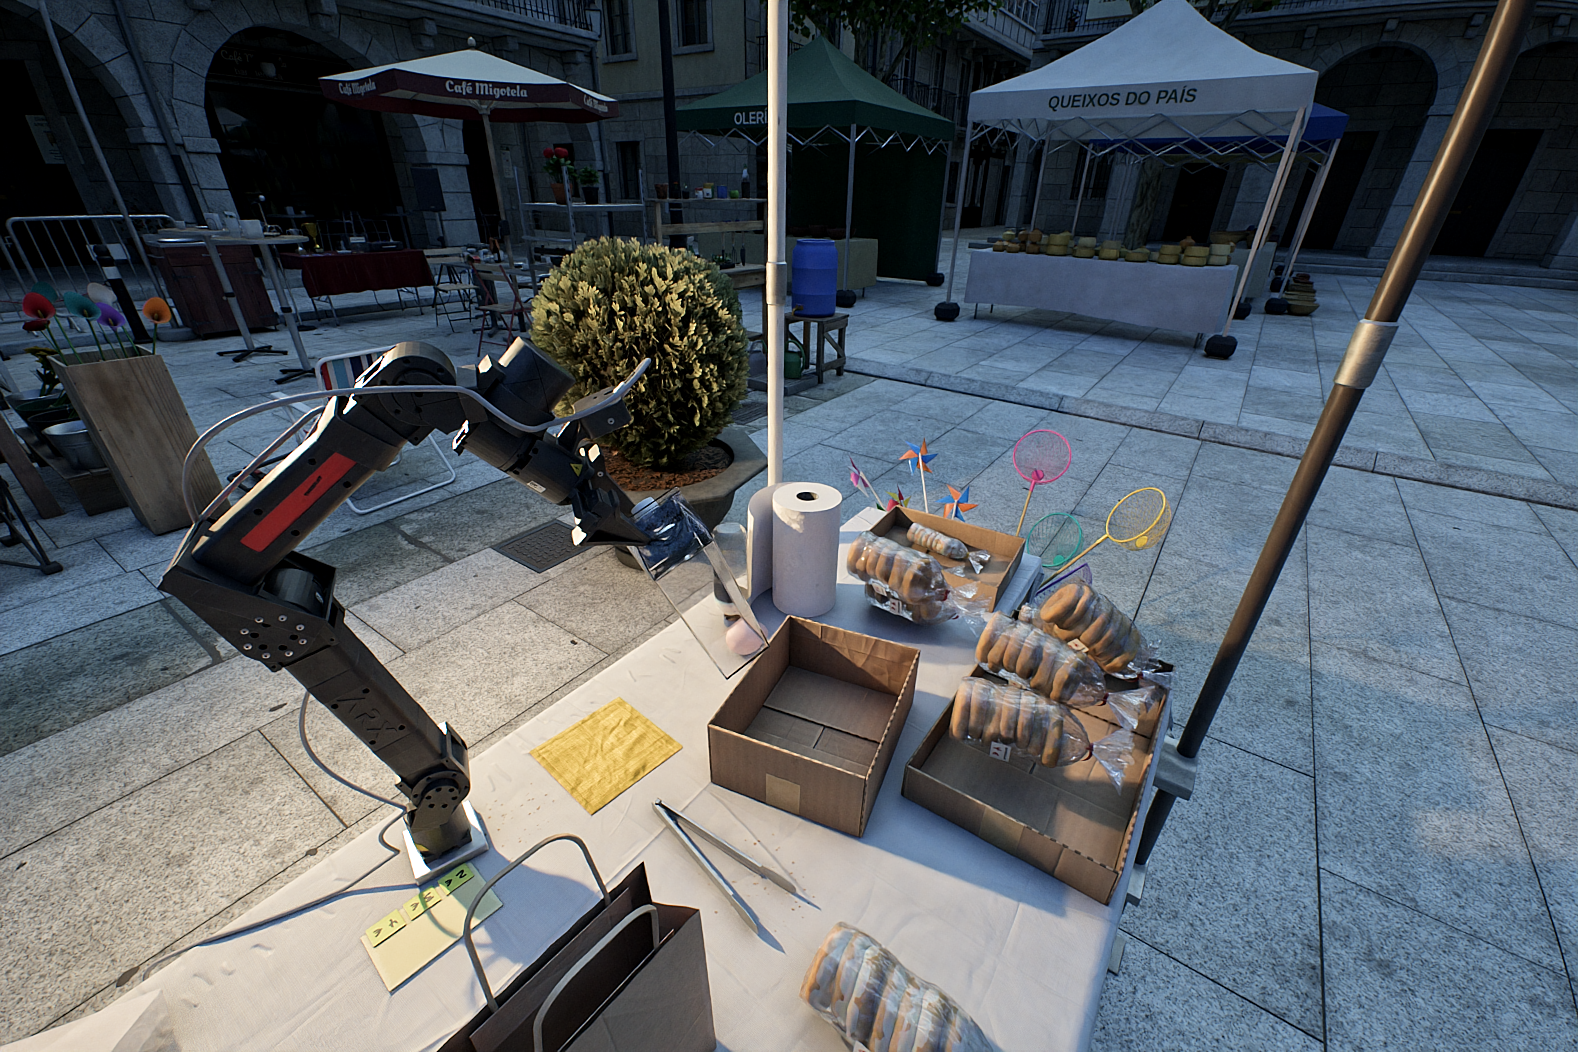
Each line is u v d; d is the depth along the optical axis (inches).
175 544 114.55
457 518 125.58
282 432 166.00
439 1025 24.41
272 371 218.09
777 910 28.57
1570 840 66.64
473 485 139.25
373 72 206.93
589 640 92.90
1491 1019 51.82
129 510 125.75
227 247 253.83
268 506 20.62
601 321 83.92
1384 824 67.99
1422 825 67.99
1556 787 72.74
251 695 81.56
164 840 63.66
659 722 38.52
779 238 46.53
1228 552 119.76
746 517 128.34
